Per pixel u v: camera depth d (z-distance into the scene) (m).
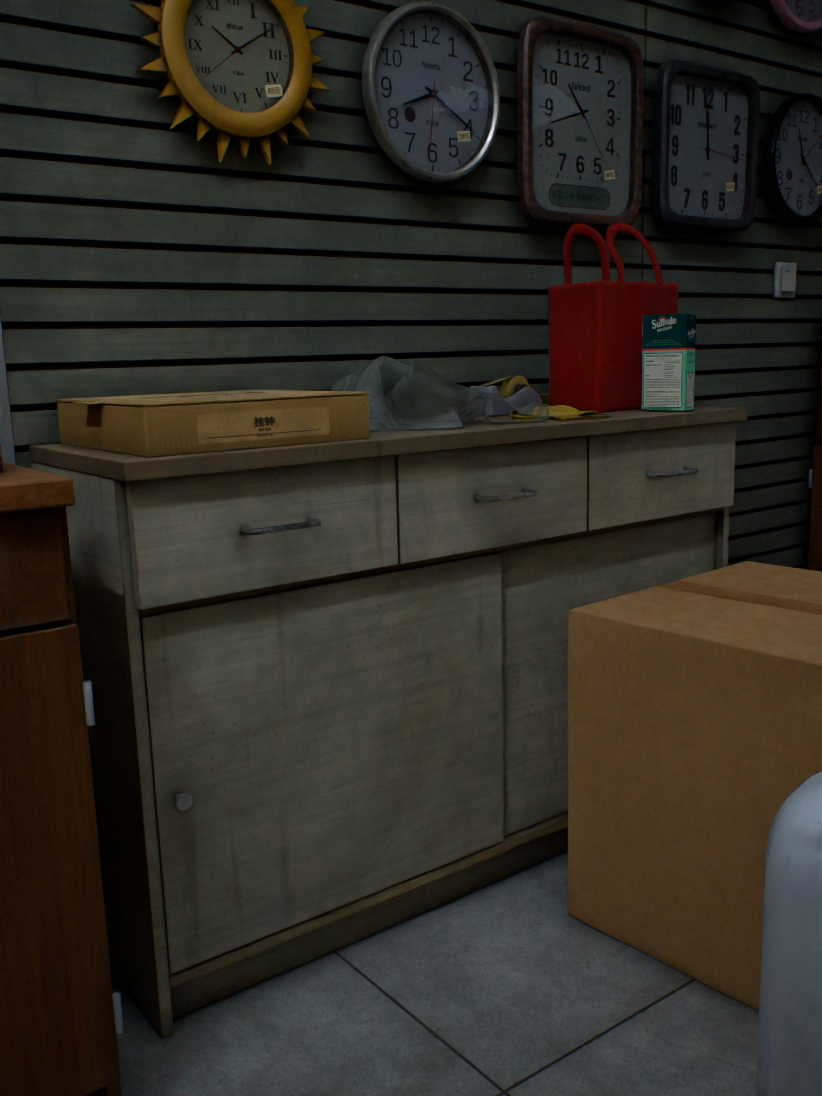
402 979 1.526
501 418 1.828
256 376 1.739
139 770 1.331
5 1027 1.127
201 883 1.412
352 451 1.418
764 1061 0.648
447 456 1.541
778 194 2.443
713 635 1.424
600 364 1.896
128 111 1.549
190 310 1.652
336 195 1.783
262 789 1.450
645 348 1.895
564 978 1.518
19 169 1.469
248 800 1.439
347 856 1.558
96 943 1.178
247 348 1.722
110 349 1.583
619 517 1.790
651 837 1.527
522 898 1.743
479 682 1.672
